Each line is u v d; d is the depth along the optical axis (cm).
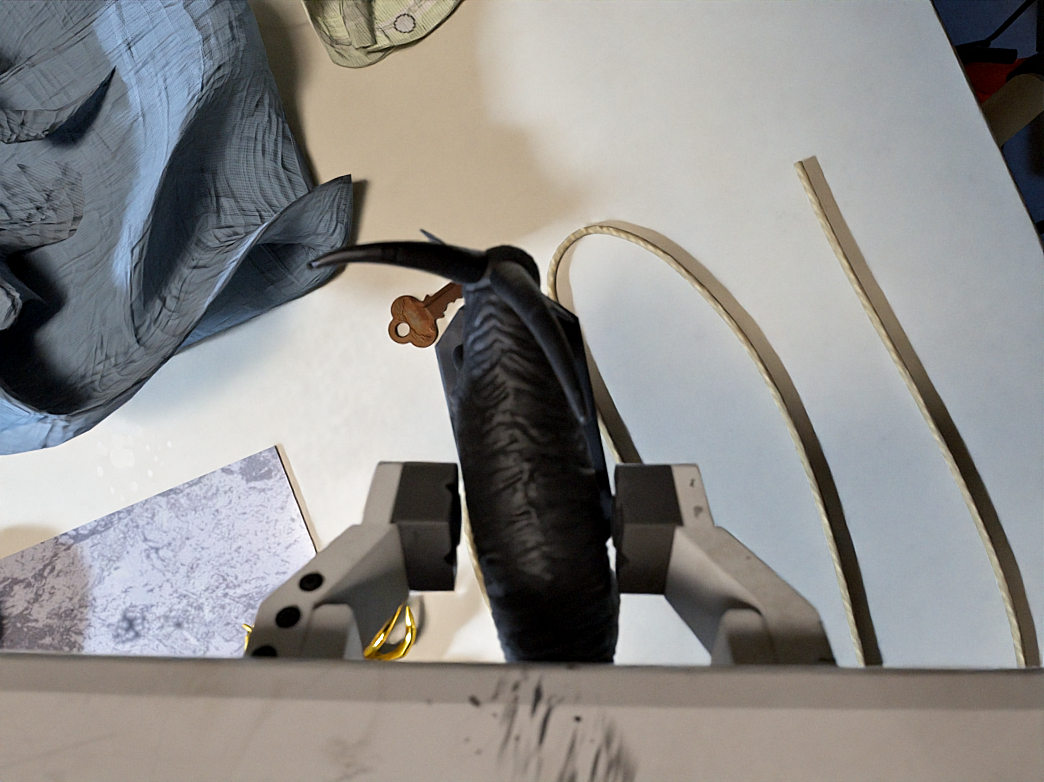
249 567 32.0
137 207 27.0
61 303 27.8
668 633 31.0
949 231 30.8
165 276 28.4
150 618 32.3
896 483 30.6
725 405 31.1
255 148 30.4
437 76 32.3
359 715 8.2
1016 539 30.2
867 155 31.1
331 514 32.0
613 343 31.5
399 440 32.0
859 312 30.9
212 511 32.2
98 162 28.5
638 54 31.8
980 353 30.5
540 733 8.0
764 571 10.8
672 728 8.0
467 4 32.4
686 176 31.5
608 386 31.5
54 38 29.5
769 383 30.7
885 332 30.4
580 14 32.0
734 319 31.2
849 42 31.3
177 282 28.6
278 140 30.9
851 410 30.8
